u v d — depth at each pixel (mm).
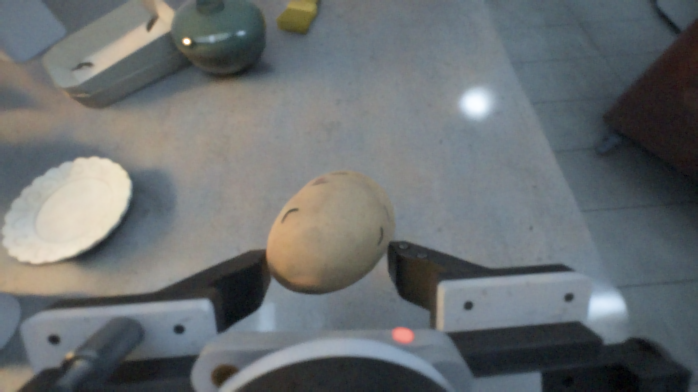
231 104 430
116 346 65
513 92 429
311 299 300
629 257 1120
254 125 410
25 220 326
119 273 317
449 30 499
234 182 367
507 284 80
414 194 354
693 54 906
